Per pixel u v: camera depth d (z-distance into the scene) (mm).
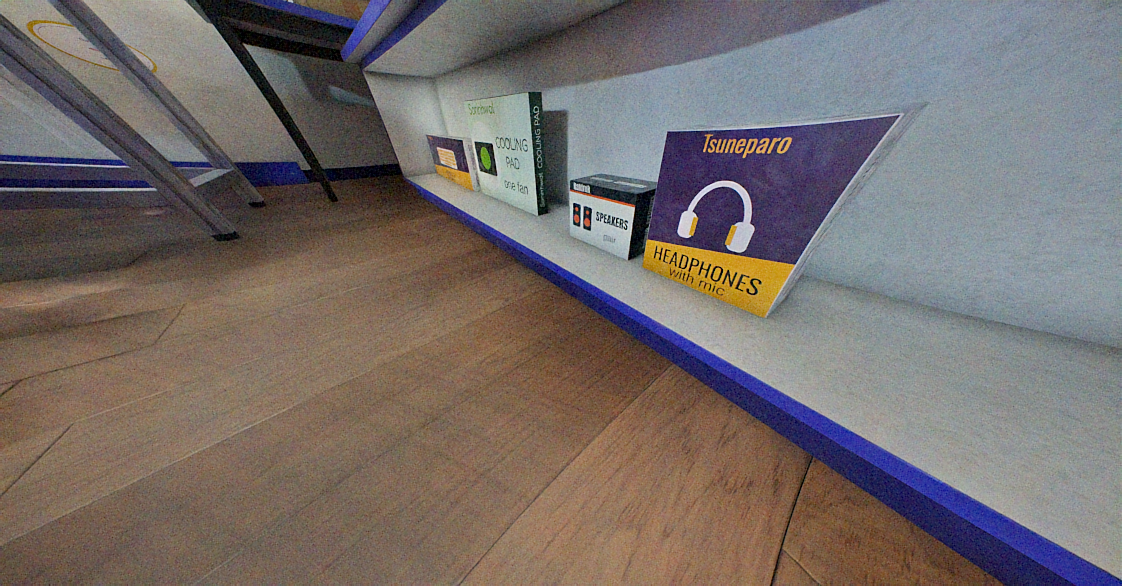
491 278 597
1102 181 270
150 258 739
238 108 1355
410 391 357
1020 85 274
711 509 246
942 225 314
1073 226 282
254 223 968
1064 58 264
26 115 1186
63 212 1032
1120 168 266
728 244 323
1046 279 297
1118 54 256
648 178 534
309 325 485
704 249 347
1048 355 285
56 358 462
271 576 237
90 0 1165
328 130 1524
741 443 289
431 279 604
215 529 266
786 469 272
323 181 1172
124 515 287
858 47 313
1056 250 289
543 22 526
